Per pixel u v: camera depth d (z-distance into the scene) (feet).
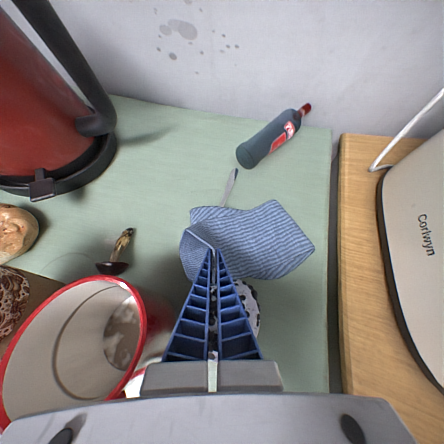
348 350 0.672
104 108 0.764
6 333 0.479
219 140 1.090
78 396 0.473
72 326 0.548
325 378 0.637
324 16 0.812
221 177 0.981
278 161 1.016
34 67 0.736
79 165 0.931
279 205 0.845
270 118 1.200
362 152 1.022
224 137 1.099
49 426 0.227
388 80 0.936
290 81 1.008
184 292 0.751
